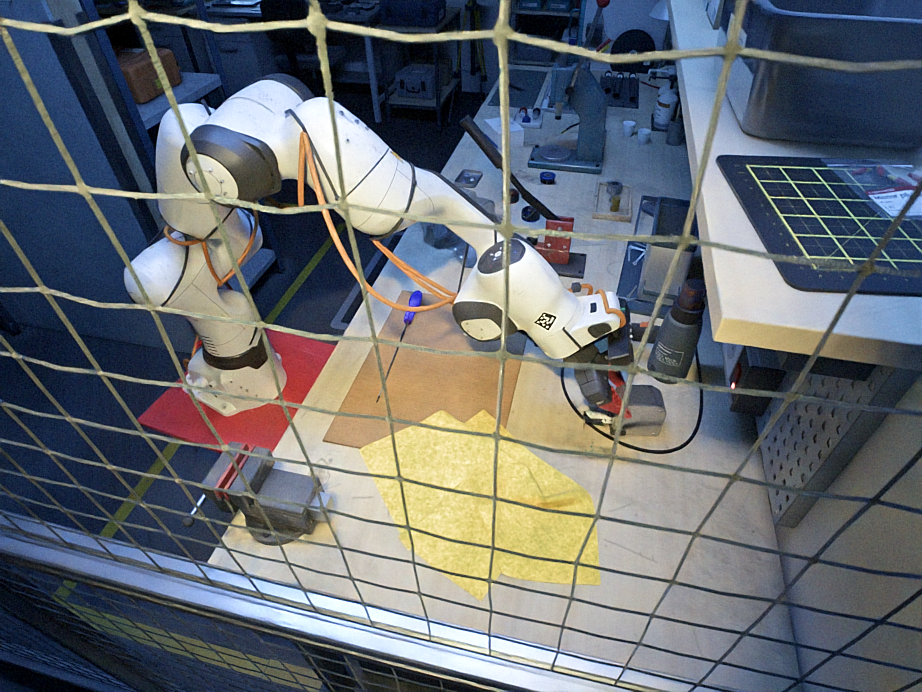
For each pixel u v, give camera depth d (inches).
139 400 84.87
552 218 46.73
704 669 25.82
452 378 39.56
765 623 27.32
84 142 66.37
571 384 39.35
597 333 29.53
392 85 170.16
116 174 68.66
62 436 79.75
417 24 143.23
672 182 61.99
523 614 27.76
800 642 26.44
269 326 9.11
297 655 58.29
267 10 143.87
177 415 43.71
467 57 170.76
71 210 75.04
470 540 30.59
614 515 31.79
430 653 18.62
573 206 58.03
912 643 18.68
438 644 18.82
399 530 31.01
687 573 29.24
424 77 154.26
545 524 31.26
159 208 31.87
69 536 21.74
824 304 11.95
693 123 19.44
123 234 76.01
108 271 82.29
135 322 89.74
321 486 30.64
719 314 11.93
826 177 16.14
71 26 58.62
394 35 5.52
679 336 36.31
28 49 59.16
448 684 51.78
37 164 70.57
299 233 120.21
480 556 29.91
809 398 7.56
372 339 8.71
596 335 29.56
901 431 21.23
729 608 27.88
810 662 25.20
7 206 77.41
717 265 13.03
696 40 27.42
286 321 98.52
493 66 170.89
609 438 35.64
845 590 23.34
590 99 59.19
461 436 35.01
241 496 27.97
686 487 33.11
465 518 31.36
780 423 30.53
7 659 52.82
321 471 34.08
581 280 48.45
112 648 36.05
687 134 19.95
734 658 26.16
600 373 31.26
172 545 67.42
